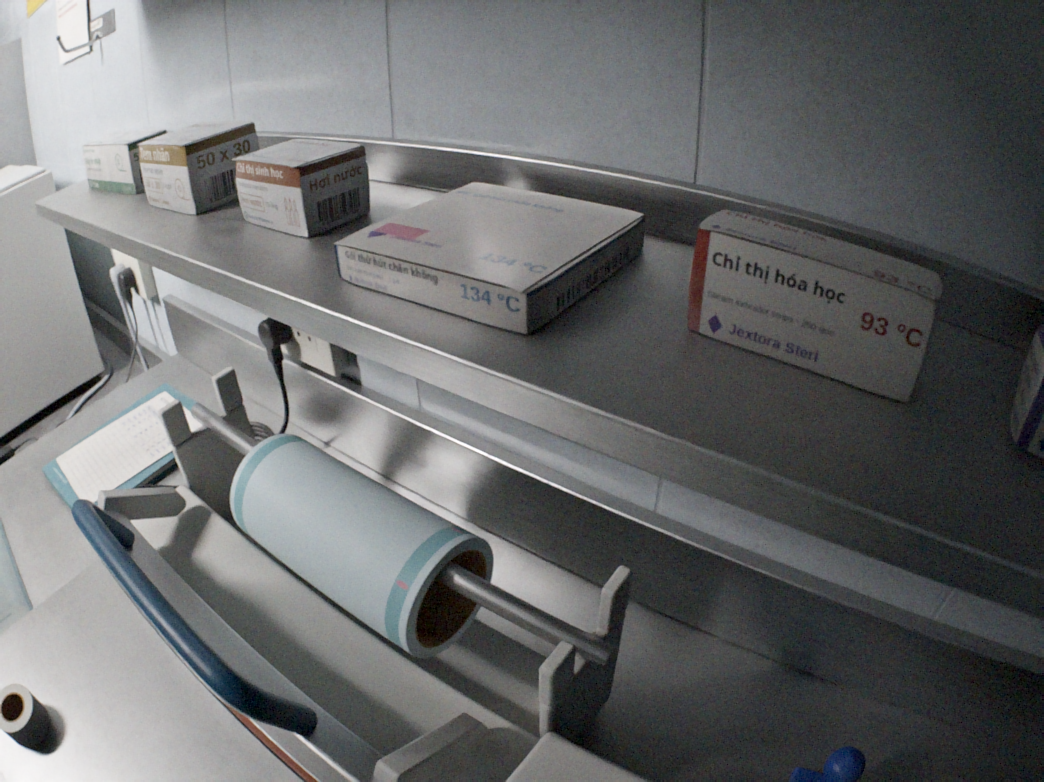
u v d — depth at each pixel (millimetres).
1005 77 224
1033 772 331
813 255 236
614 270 335
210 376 871
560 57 372
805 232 258
